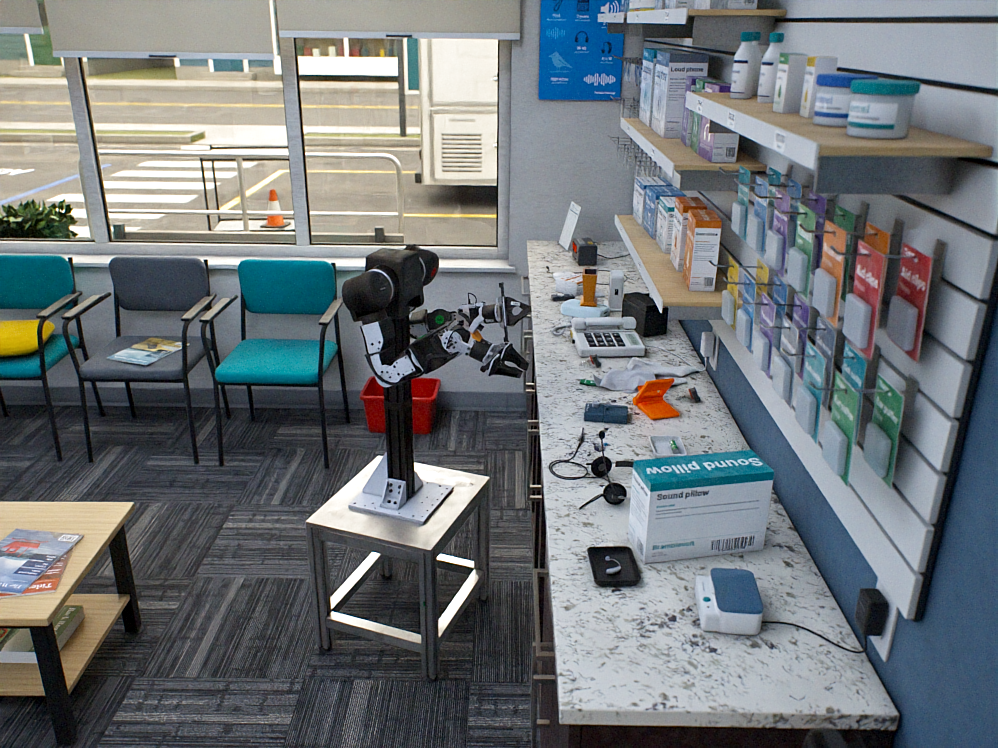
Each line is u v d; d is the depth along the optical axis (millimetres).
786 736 1288
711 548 1621
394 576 3069
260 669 2627
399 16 3664
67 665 2407
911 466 1192
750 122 1276
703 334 2404
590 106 3821
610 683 1314
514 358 2199
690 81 2109
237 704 2493
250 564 3130
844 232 1205
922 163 1084
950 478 1120
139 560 3148
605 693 1294
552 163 3918
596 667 1346
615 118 3840
